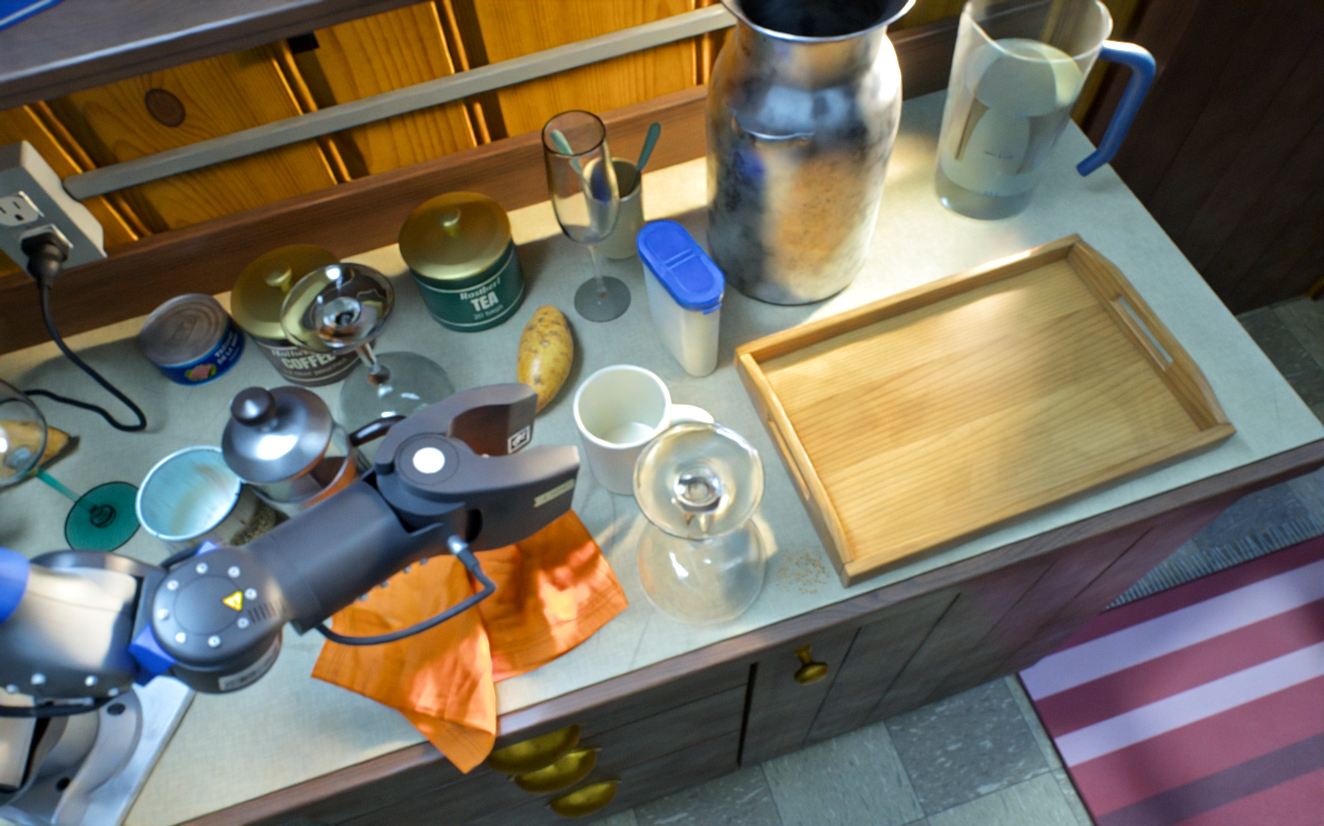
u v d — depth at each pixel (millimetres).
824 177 722
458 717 690
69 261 819
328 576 523
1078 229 900
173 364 841
